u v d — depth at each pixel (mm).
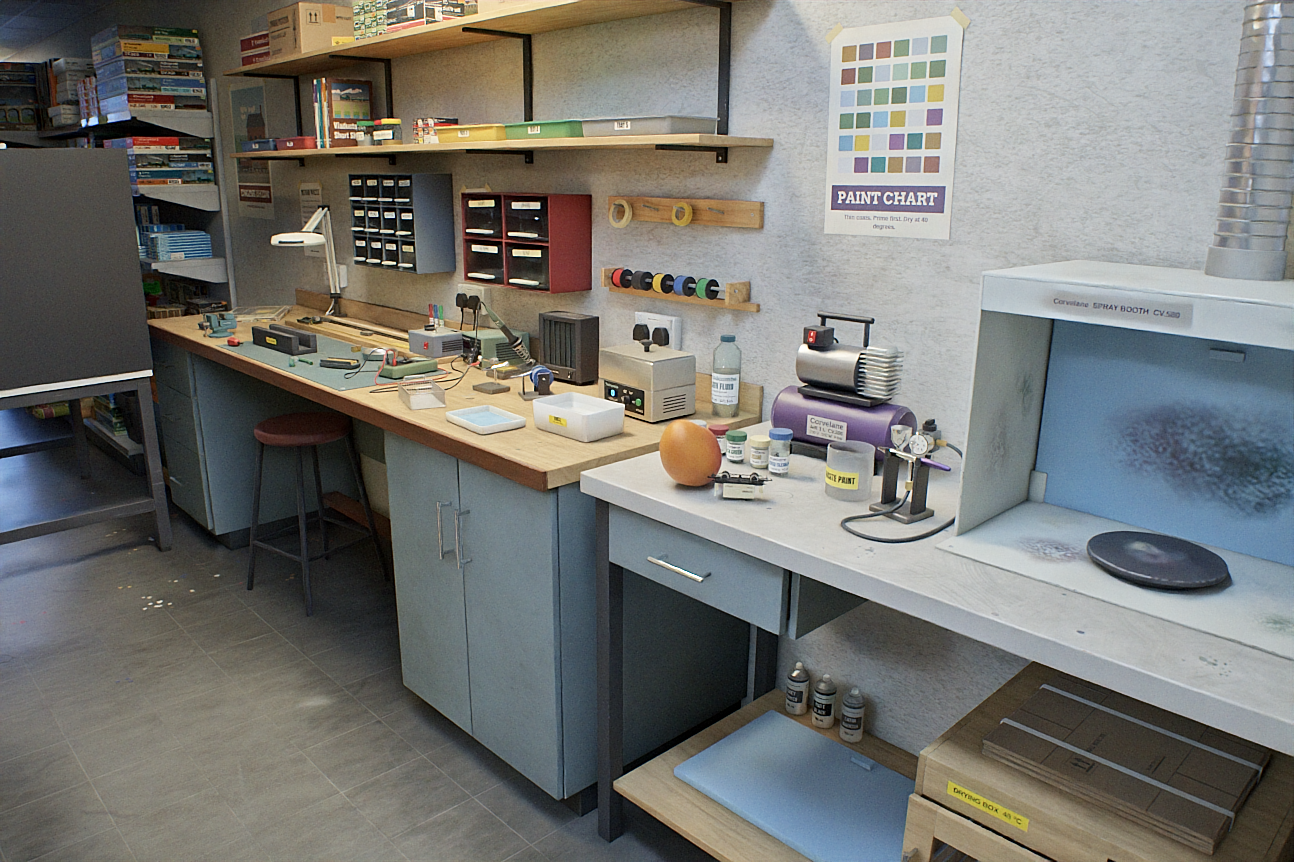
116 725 2420
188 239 4466
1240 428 1386
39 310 3064
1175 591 1286
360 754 2331
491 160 2845
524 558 1948
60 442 4262
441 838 2037
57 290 3090
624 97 2385
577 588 1942
